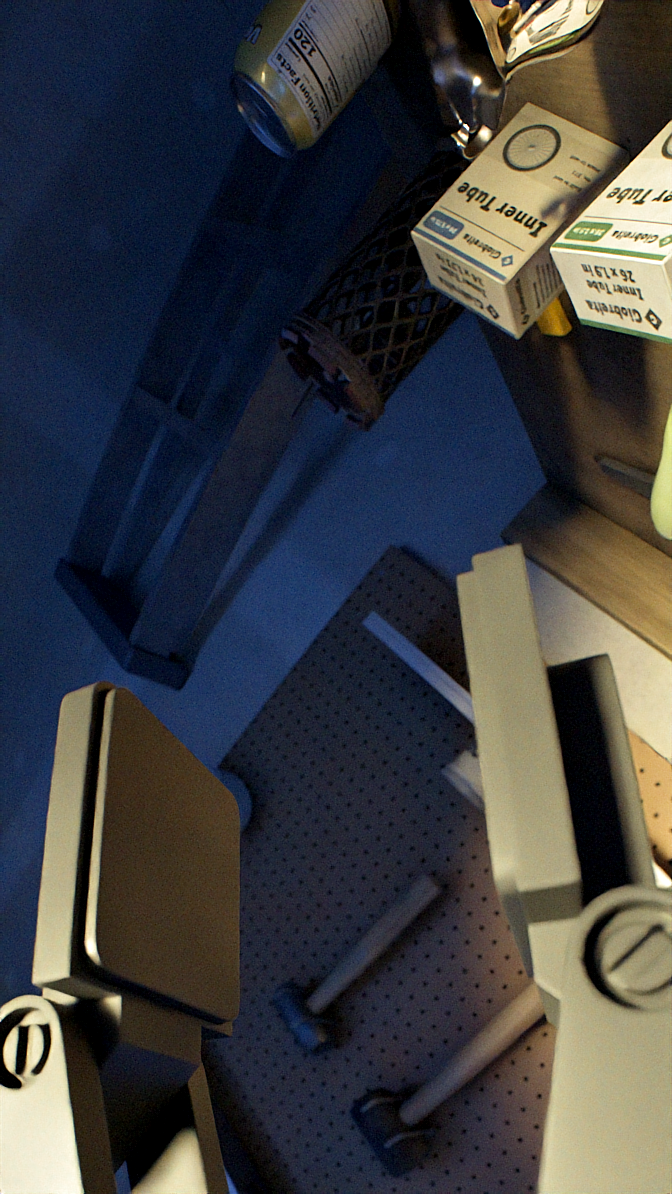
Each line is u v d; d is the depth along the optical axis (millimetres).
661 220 233
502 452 814
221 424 1111
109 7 687
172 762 84
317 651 929
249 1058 954
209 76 791
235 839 98
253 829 973
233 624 1055
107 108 772
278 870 944
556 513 748
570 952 52
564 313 459
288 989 835
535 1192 730
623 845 58
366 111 914
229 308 926
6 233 846
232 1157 895
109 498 1088
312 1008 848
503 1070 756
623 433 550
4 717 1423
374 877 859
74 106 753
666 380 444
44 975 66
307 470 992
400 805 844
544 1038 733
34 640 1382
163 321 915
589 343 471
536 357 544
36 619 1386
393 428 909
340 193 1002
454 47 210
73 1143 63
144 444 1050
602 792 59
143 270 985
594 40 238
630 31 224
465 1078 728
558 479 728
